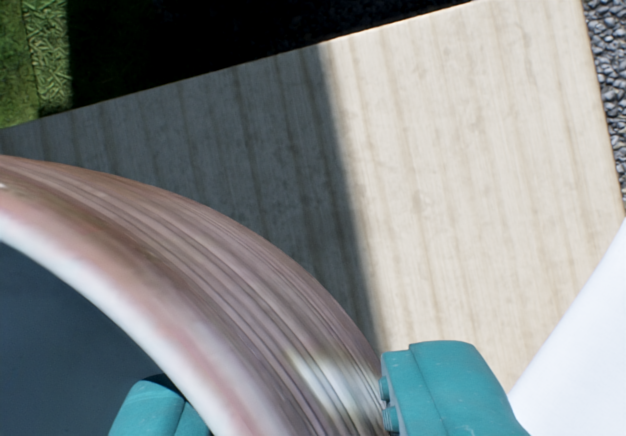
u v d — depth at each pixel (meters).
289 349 0.088
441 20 0.386
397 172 0.398
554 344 0.337
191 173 0.440
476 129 0.383
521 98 0.375
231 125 0.429
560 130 0.369
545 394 0.332
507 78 0.376
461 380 0.080
